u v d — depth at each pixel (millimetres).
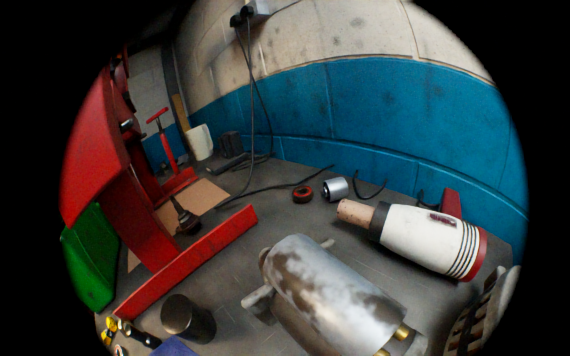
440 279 170
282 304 141
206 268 274
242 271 262
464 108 148
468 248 123
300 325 122
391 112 284
